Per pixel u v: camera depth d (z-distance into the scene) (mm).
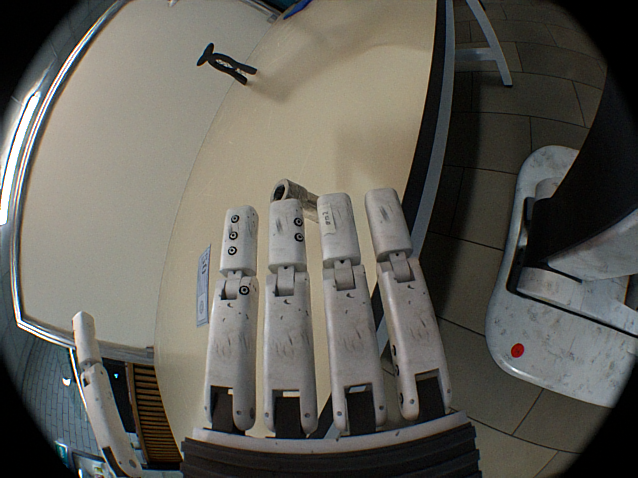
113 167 608
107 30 344
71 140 448
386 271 80
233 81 811
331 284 78
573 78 371
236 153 415
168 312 595
